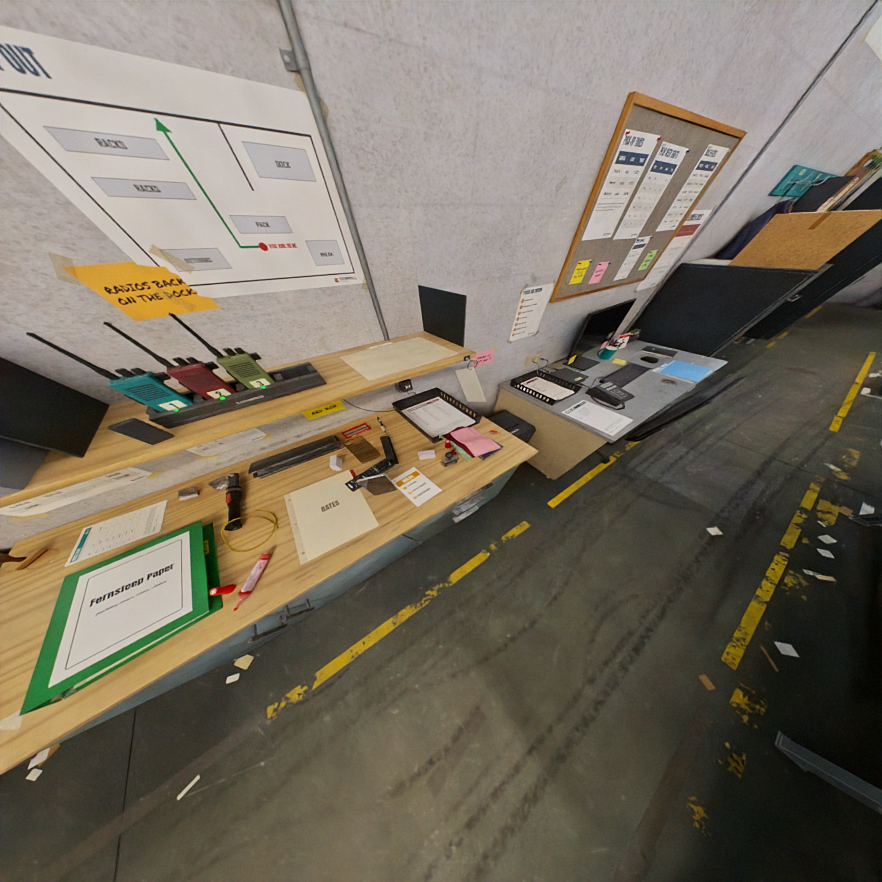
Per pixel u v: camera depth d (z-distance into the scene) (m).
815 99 0.963
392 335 0.744
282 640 1.022
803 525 1.331
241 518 0.632
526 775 0.755
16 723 0.374
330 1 0.304
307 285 0.523
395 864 0.655
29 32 0.237
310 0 0.297
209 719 0.861
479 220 0.616
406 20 0.343
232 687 0.920
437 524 0.983
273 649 1.000
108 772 0.782
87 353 0.426
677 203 0.982
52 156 0.286
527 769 0.763
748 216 1.477
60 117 0.273
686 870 0.638
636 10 0.467
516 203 0.634
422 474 0.726
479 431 0.870
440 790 0.739
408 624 1.050
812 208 1.681
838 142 1.362
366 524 0.608
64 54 0.251
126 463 0.375
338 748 0.804
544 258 0.837
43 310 0.367
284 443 0.849
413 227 0.548
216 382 0.424
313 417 0.826
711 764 0.760
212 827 0.704
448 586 1.156
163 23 0.265
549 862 0.651
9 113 0.258
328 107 0.364
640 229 0.984
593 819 0.696
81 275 0.360
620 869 0.641
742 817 0.692
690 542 1.279
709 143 0.825
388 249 0.555
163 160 0.325
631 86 0.566
